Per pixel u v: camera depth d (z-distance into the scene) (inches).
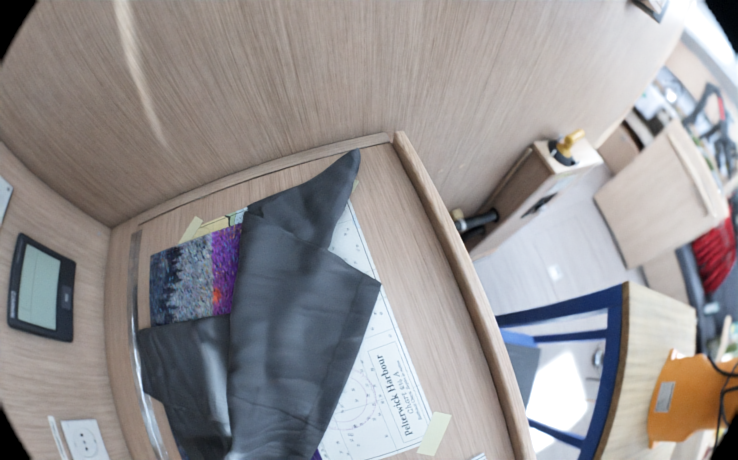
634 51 6.97
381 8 5.96
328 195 9.78
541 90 11.26
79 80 2.81
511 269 42.55
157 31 3.67
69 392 2.98
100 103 4.20
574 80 10.50
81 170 5.58
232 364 6.44
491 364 7.20
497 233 29.13
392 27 6.78
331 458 6.02
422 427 6.55
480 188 22.58
